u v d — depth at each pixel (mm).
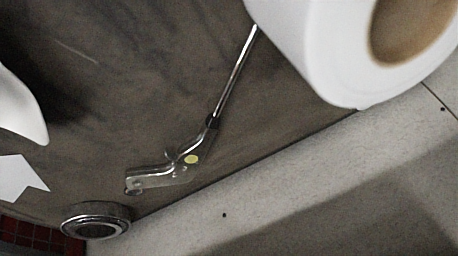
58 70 200
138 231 492
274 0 129
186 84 252
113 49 201
